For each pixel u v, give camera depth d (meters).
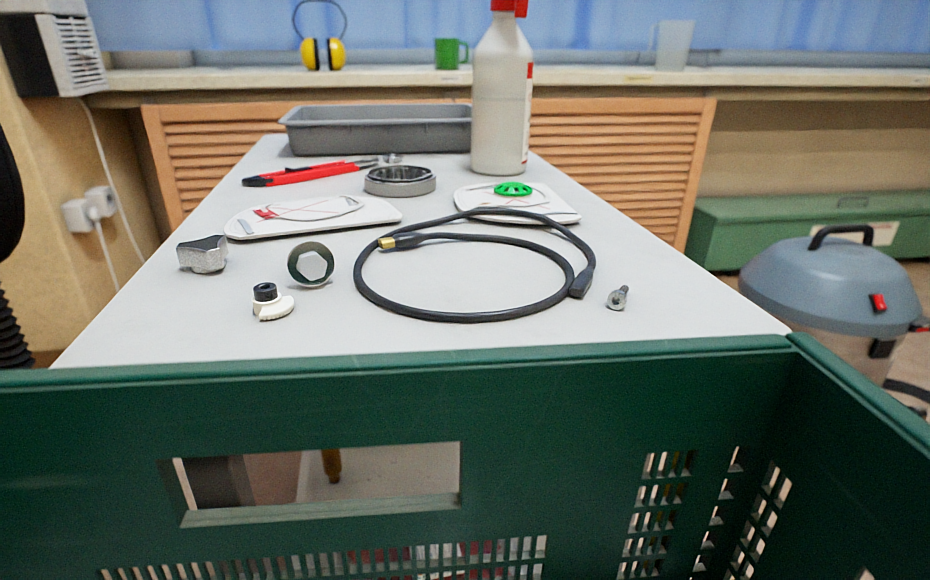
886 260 1.039
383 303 0.324
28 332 1.397
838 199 2.190
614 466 0.216
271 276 0.369
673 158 1.783
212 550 0.216
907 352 1.606
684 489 0.230
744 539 0.236
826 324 1.005
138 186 1.763
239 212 0.502
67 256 1.326
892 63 2.256
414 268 0.383
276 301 0.316
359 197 0.535
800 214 2.002
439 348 0.286
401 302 0.335
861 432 0.169
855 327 0.986
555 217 0.465
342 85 1.499
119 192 1.624
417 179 0.548
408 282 0.361
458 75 1.538
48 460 0.187
